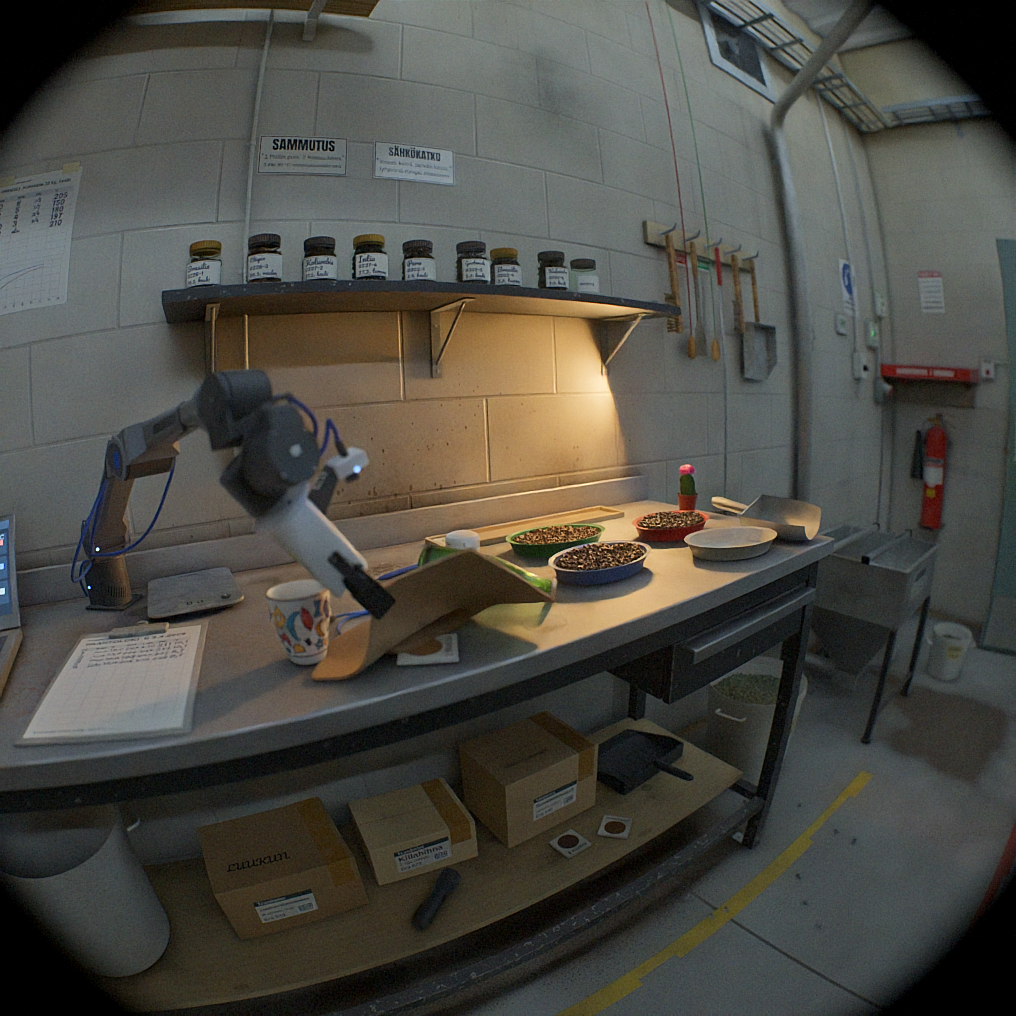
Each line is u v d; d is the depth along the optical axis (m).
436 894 0.938
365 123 1.002
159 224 0.831
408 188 1.089
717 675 0.938
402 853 1.003
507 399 1.306
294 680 0.597
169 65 0.731
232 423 0.474
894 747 1.515
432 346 1.182
